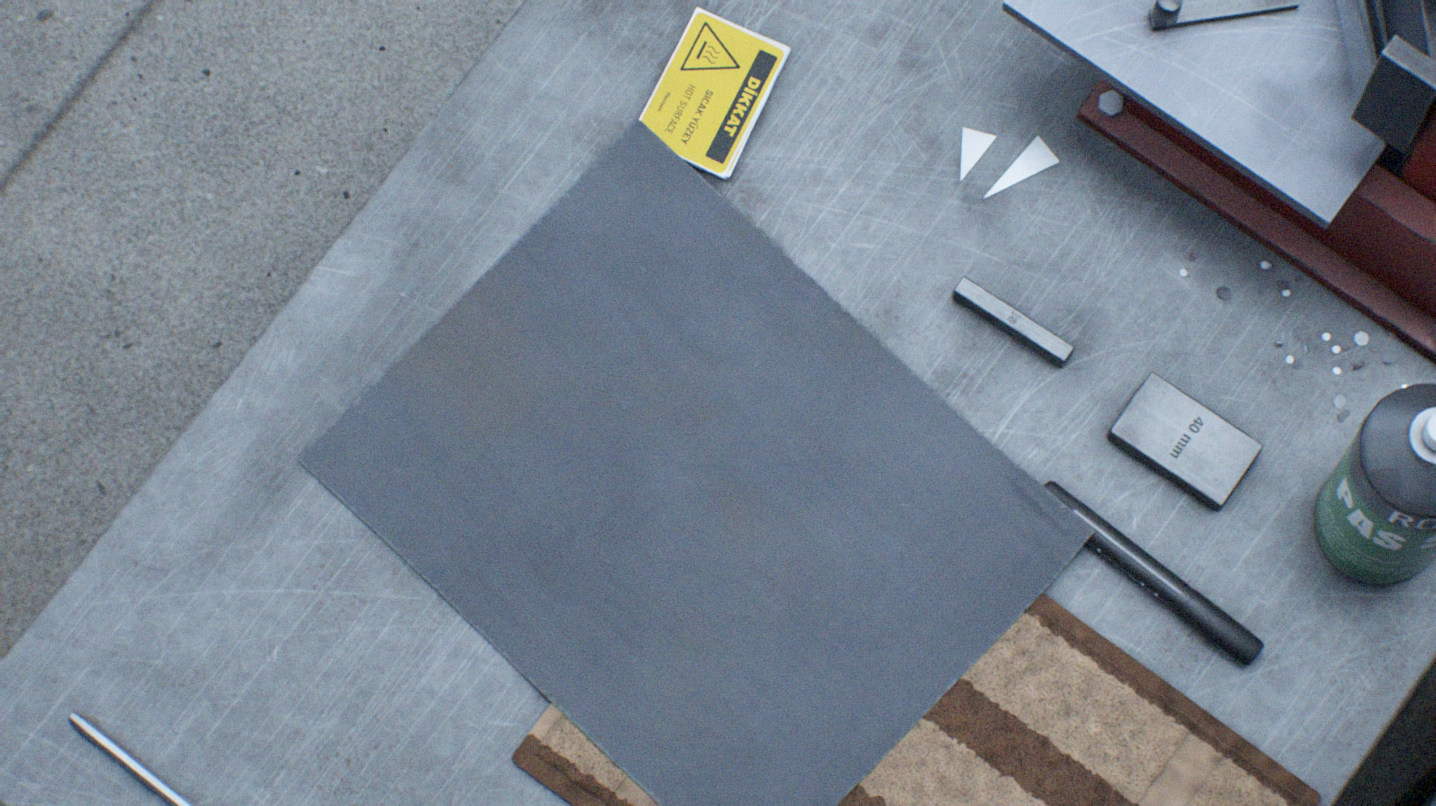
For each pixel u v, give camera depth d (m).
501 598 2.099
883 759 2.075
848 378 2.130
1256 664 2.092
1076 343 2.137
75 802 2.074
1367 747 2.082
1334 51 2.051
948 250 2.150
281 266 3.034
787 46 2.179
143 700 2.087
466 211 2.155
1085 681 2.086
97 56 3.076
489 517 2.110
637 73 2.175
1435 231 2.040
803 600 2.095
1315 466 2.119
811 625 2.092
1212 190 2.146
